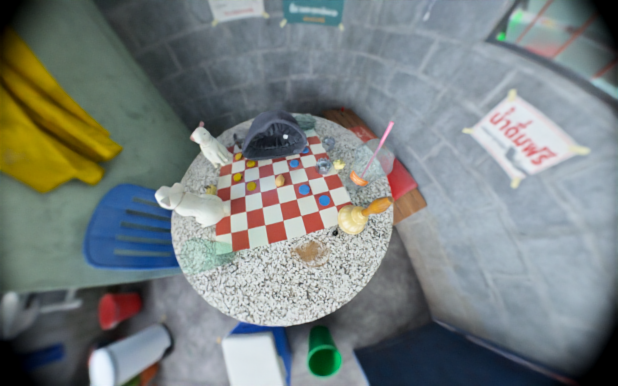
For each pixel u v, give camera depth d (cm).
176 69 44.4
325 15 43.6
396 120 70.5
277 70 69.5
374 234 27.1
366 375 29.0
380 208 16.4
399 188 60.2
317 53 64.5
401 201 61.0
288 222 28.6
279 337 43.9
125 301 37.6
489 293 23.4
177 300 57.5
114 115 24.5
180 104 62.8
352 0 36.6
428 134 52.1
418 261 71.0
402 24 36.0
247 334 38.0
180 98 59.4
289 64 67.8
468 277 35.0
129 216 26.5
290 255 24.8
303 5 37.7
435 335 38.4
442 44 26.6
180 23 27.4
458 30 18.5
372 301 65.9
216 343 46.7
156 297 54.5
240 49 50.8
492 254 25.8
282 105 96.1
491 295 22.3
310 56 65.7
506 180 21.5
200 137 25.2
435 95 40.8
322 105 106.3
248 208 30.1
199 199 22.3
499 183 24.1
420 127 55.5
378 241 26.2
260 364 29.1
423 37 31.7
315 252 25.2
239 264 23.2
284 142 40.9
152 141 46.3
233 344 32.9
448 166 45.4
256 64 61.9
